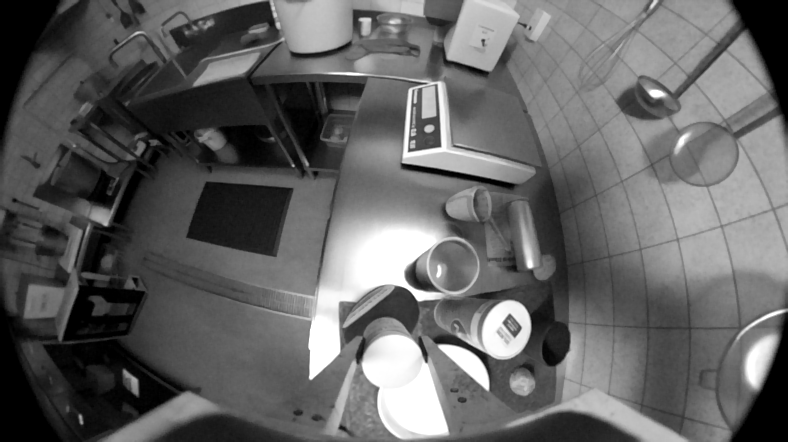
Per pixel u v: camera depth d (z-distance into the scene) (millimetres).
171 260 1005
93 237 733
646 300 189
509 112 417
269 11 611
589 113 338
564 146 439
